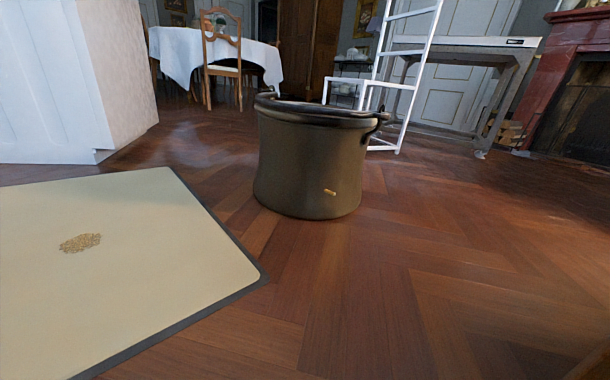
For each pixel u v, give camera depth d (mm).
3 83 755
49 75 774
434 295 509
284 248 596
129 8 1074
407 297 496
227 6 7120
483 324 456
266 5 7665
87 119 855
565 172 1700
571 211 1033
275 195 721
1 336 341
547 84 2171
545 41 2208
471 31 2872
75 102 824
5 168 821
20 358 319
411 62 2374
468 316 469
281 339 387
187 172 961
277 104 596
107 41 886
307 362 360
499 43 1495
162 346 358
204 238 588
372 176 1164
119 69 971
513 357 403
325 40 4539
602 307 531
